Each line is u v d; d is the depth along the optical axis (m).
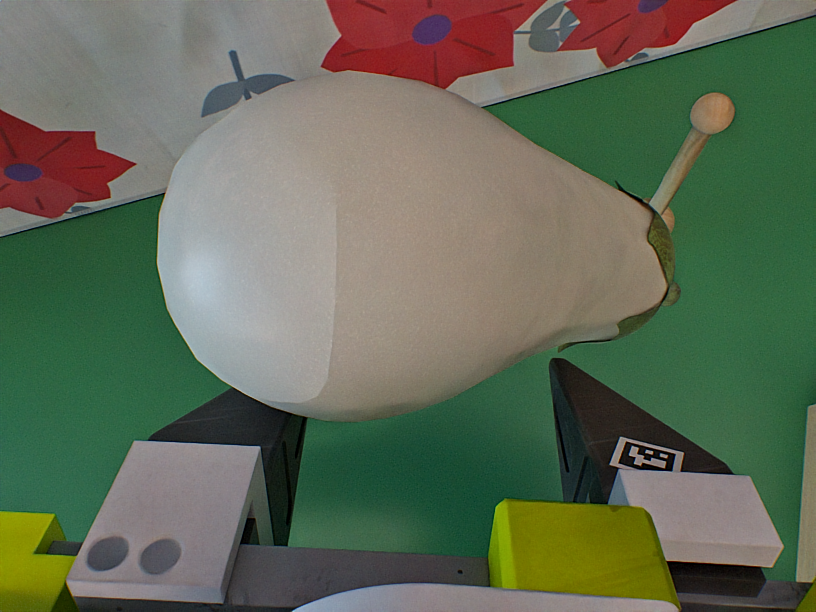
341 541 0.282
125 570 0.099
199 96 0.280
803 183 0.309
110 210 0.341
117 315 0.323
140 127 0.289
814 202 0.306
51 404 0.313
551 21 0.290
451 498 0.283
